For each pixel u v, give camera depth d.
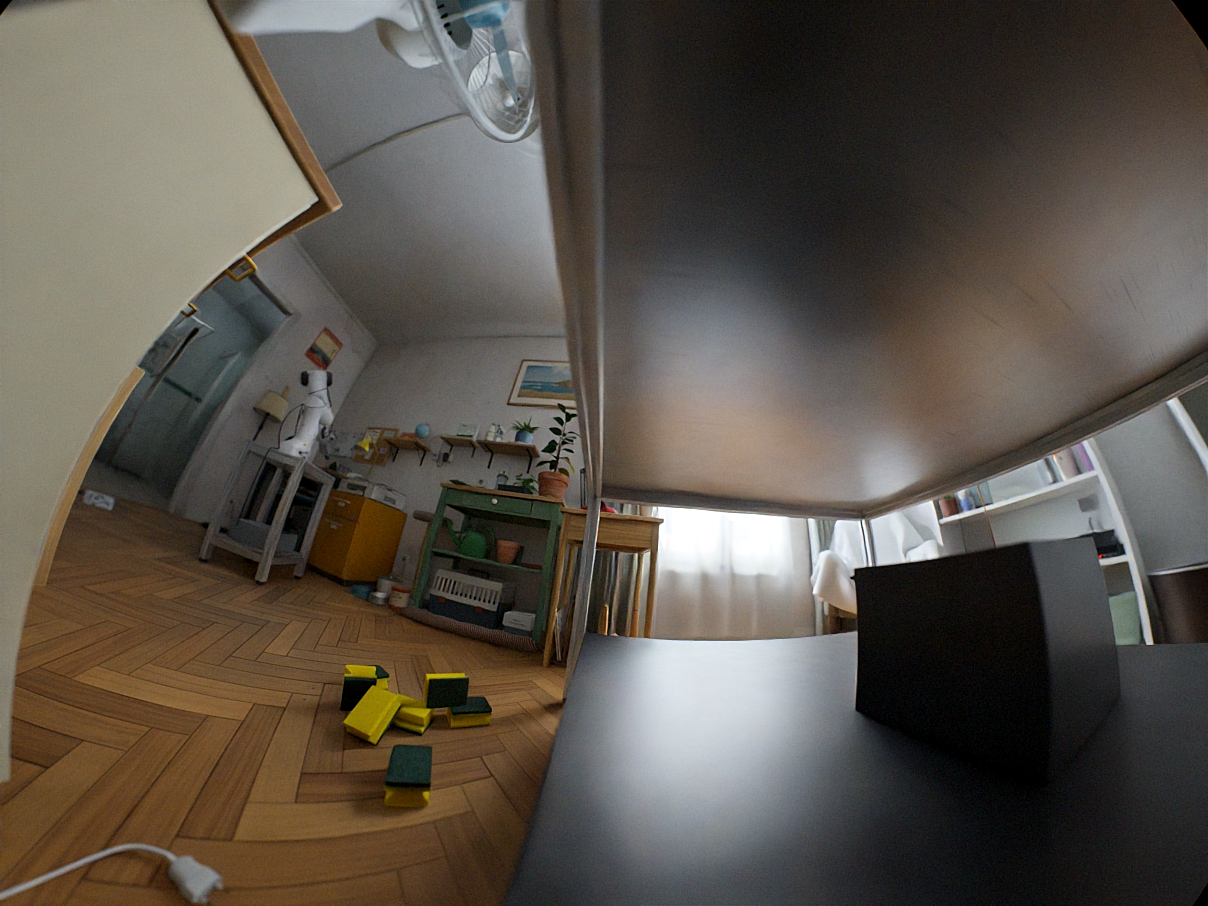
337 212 1.233
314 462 2.072
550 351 2.472
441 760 0.313
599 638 0.698
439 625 1.063
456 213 1.416
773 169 0.125
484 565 1.688
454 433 2.125
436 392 2.328
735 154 0.124
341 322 2.118
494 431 2.008
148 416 1.065
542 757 0.389
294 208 0.169
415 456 2.048
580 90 0.085
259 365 1.367
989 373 0.183
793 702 0.283
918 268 0.139
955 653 0.126
